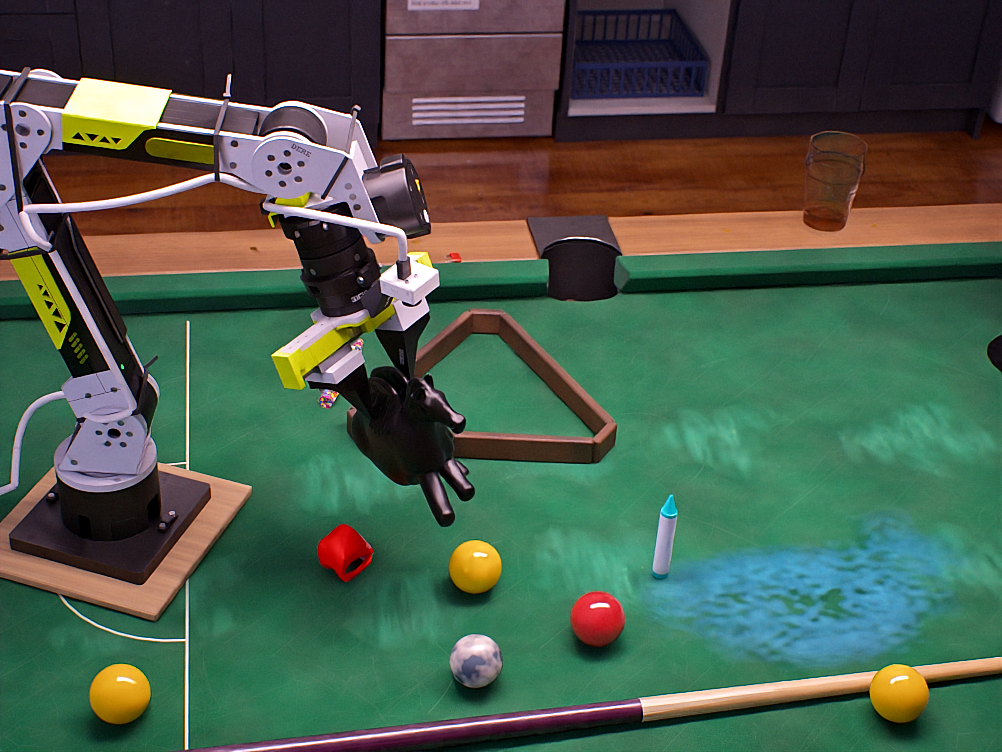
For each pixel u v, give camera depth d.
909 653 1.438
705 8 4.033
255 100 3.758
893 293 1.965
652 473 1.639
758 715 1.365
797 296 1.948
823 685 1.376
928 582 1.520
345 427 1.677
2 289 1.794
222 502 1.548
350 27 3.700
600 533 1.555
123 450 1.423
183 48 3.663
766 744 1.338
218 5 3.609
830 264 1.939
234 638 1.409
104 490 1.435
